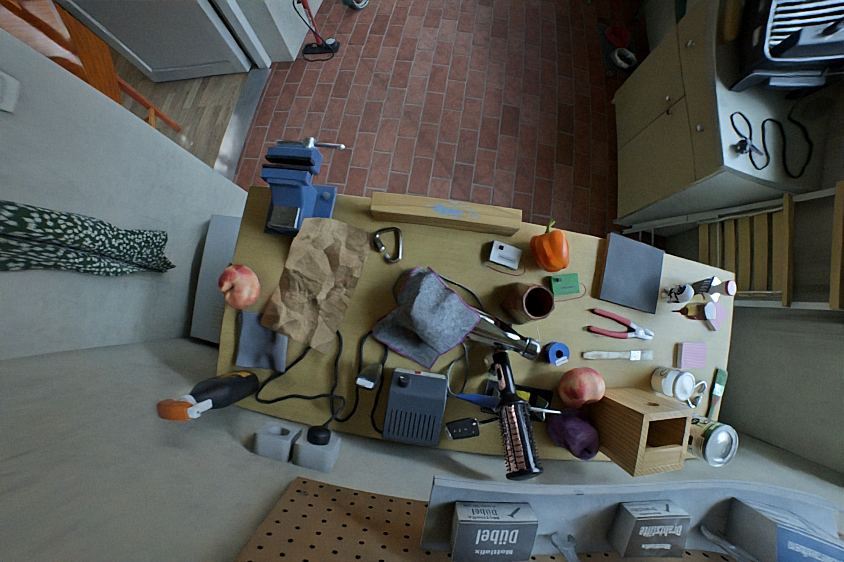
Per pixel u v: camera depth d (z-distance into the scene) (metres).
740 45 0.757
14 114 0.512
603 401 0.601
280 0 1.252
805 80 0.712
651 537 0.271
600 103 1.610
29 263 0.536
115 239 0.698
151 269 0.940
